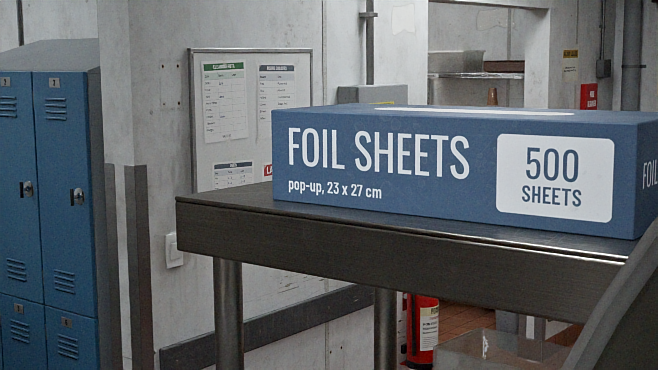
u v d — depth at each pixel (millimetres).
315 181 718
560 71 5296
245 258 725
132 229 2893
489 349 5674
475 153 630
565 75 5351
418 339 4060
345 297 3762
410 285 628
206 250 753
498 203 624
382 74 3879
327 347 3725
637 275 109
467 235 595
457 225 628
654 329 116
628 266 110
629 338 116
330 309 3688
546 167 600
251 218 716
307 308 3568
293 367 3564
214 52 3066
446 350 5665
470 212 638
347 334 3833
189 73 2994
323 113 705
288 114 726
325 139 707
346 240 658
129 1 2785
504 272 580
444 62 6739
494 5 4756
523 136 607
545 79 5187
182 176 3018
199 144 3050
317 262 678
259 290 3368
